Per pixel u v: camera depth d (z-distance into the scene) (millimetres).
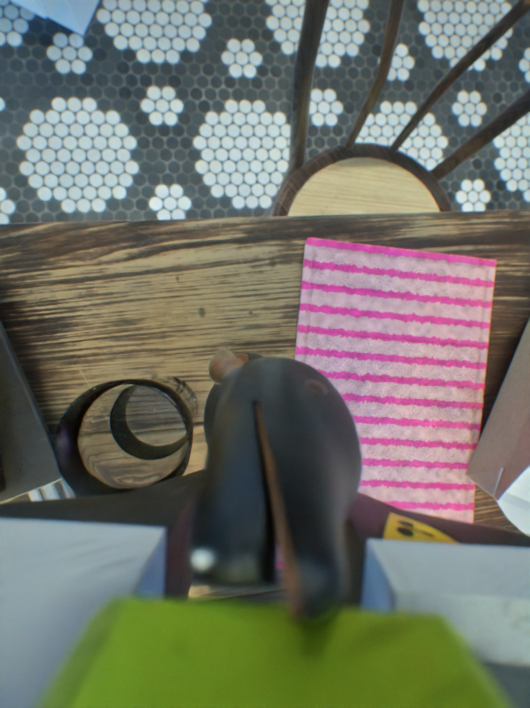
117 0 957
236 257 269
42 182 949
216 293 268
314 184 578
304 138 507
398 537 58
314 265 272
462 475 293
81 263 256
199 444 270
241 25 998
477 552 52
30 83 938
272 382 60
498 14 1090
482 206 1106
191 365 268
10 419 228
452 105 1082
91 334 258
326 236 277
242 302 271
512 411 271
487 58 1091
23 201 945
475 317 290
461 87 1084
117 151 970
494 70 1095
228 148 1005
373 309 279
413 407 286
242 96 1005
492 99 1097
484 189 1104
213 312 268
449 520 68
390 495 286
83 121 957
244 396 58
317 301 273
